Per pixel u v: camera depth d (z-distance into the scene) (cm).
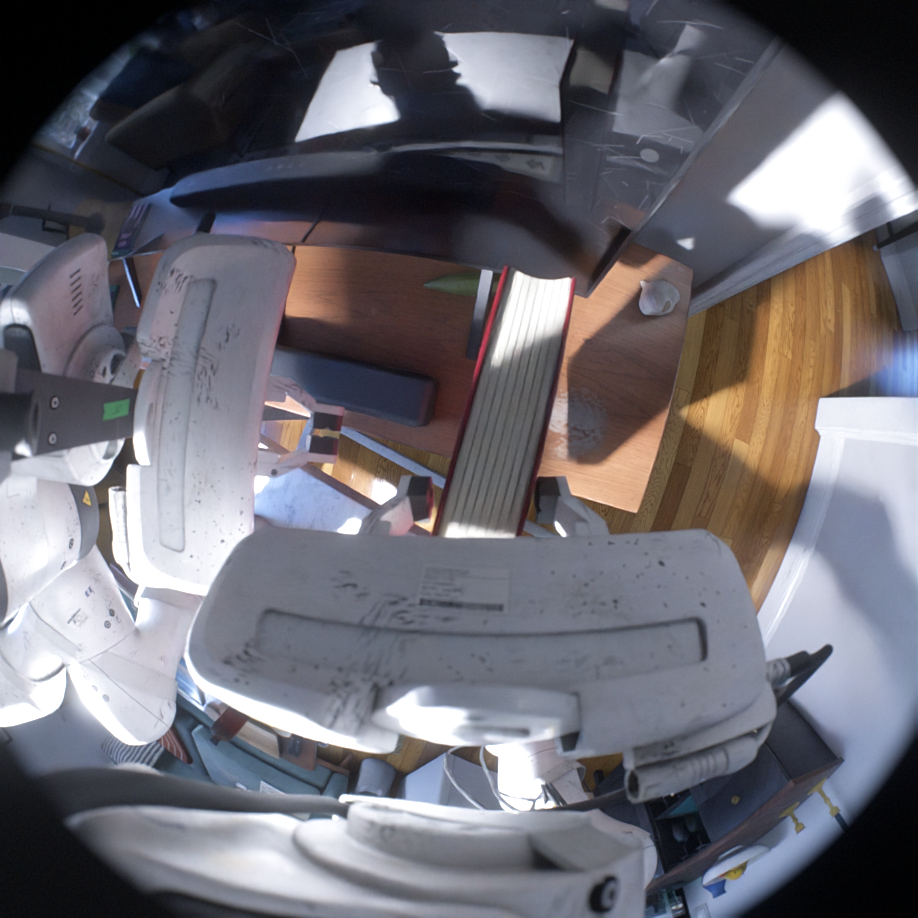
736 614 7.7
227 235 11.9
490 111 12.3
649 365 44.8
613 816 87.2
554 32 5.9
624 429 46.5
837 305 80.8
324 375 44.2
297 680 6.9
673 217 40.0
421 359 48.5
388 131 15.3
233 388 14.2
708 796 53.9
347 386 44.1
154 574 12.8
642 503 105.6
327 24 5.9
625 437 46.7
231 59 6.7
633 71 6.7
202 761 108.2
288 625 9.2
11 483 7.1
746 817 35.1
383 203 25.7
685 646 7.6
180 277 11.3
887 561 46.4
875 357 79.0
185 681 88.5
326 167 20.1
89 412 7.6
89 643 16.1
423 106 12.6
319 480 48.9
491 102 11.6
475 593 9.8
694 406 99.1
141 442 11.2
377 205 26.2
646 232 47.7
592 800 8.9
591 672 7.6
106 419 8.7
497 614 9.2
